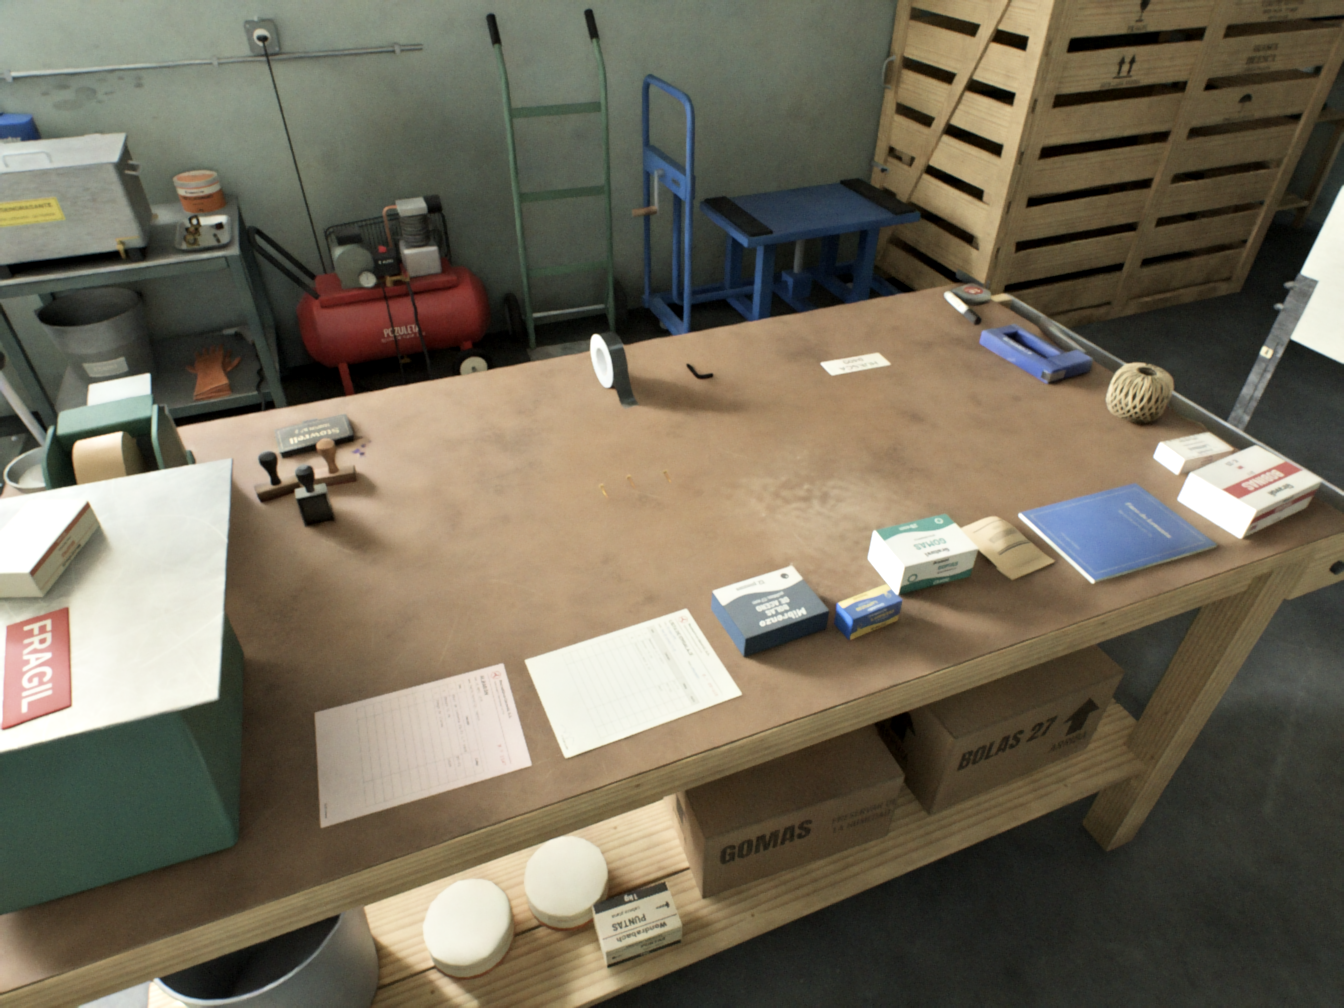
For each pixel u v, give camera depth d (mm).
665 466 1315
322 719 936
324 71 2766
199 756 755
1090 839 1750
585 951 1309
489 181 3162
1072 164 3091
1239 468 1230
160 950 759
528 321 3299
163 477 872
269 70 2708
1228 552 1162
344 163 2944
